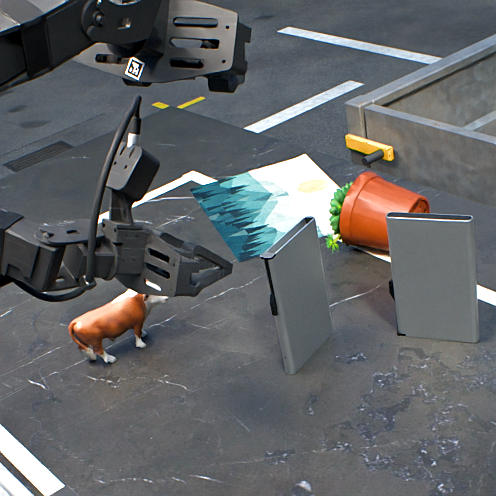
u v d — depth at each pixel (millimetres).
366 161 1637
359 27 4963
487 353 1113
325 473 994
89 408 1155
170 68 746
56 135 4422
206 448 1058
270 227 1452
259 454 1036
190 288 930
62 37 636
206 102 4446
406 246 1086
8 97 4977
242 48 733
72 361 1245
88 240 888
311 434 1048
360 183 1292
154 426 1106
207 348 1217
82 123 4494
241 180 1605
